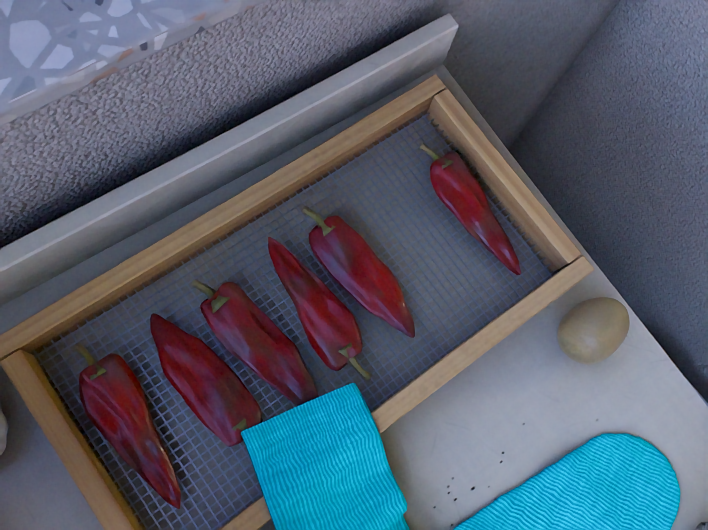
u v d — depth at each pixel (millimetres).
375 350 458
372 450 419
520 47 717
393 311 461
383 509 414
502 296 491
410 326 462
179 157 436
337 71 504
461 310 484
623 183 955
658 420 480
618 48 829
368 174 495
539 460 461
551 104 995
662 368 492
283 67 451
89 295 424
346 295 476
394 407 428
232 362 453
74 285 454
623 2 786
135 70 361
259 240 479
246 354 437
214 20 305
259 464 411
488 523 441
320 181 487
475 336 449
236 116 470
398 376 455
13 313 444
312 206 492
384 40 507
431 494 446
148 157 448
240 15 374
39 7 287
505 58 719
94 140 394
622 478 462
